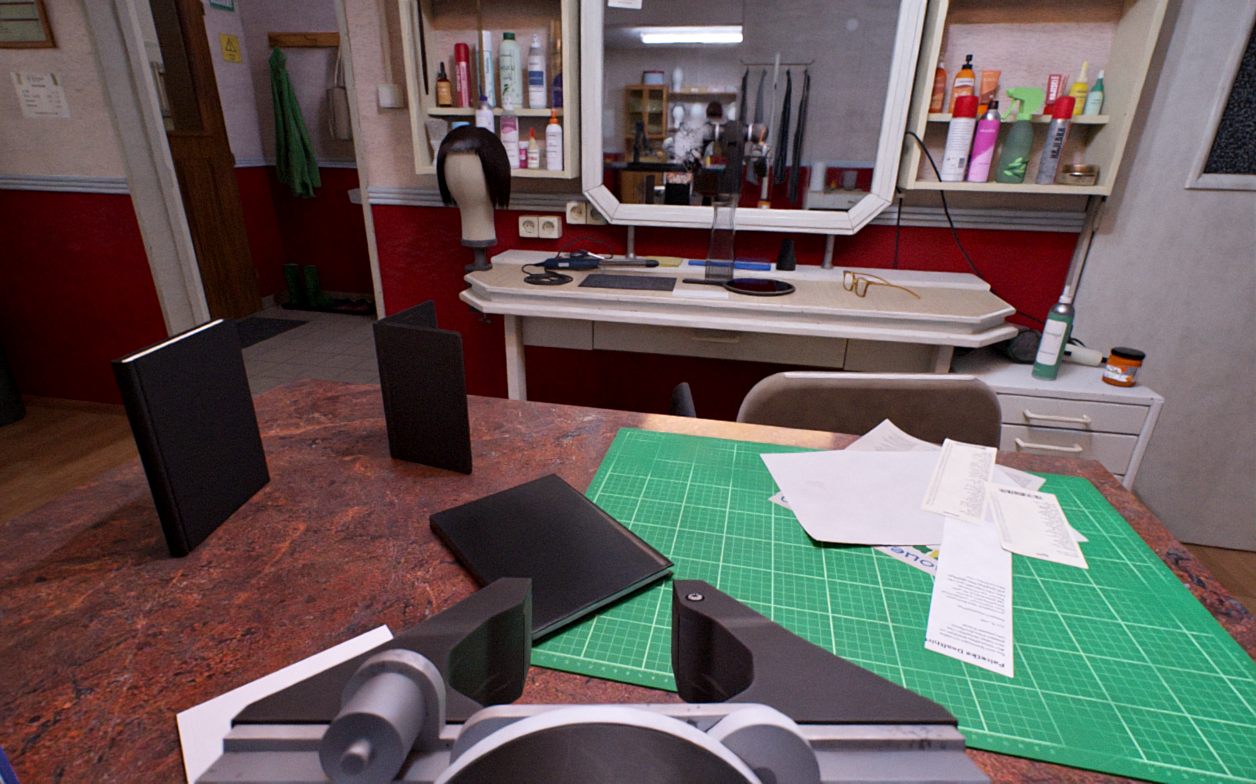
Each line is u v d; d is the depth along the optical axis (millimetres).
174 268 2499
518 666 166
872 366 1621
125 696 472
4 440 2501
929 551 650
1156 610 574
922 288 1720
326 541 653
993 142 1611
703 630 160
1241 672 508
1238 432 1830
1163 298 1749
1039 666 511
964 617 561
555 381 2279
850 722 110
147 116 2320
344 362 3406
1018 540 669
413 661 105
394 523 685
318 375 3220
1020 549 655
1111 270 1753
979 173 1640
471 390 2361
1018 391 1468
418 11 1725
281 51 3901
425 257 2198
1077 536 679
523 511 682
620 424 930
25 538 649
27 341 2696
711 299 1563
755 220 1828
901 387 998
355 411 956
